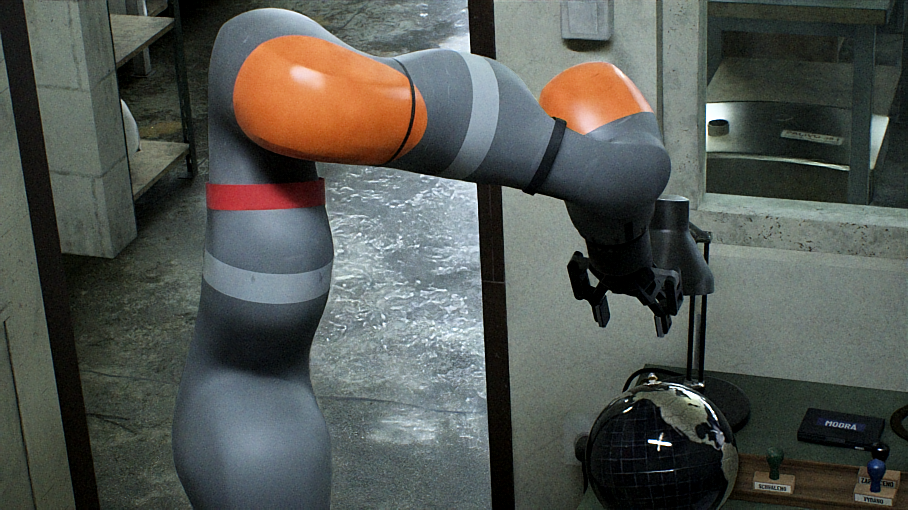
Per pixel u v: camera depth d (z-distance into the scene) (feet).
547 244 9.910
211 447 6.580
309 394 6.892
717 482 7.960
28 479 11.076
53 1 16.462
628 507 7.985
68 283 16.997
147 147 18.978
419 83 6.322
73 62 16.662
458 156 6.537
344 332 15.855
